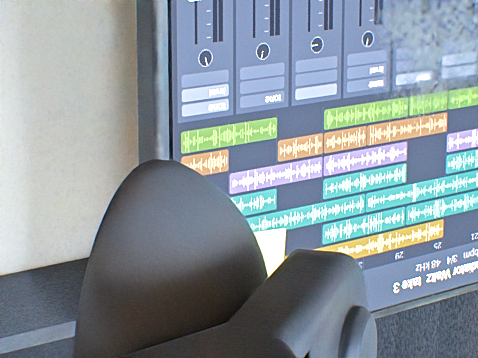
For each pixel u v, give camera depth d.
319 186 0.891
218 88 0.827
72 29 0.940
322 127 0.883
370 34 0.893
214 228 0.146
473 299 1.182
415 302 0.969
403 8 0.907
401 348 1.167
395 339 1.166
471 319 1.186
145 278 0.138
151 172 0.148
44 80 0.934
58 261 0.969
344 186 0.905
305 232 0.891
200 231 0.144
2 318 0.906
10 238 0.942
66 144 0.955
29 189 0.944
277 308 0.131
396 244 0.945
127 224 0.140
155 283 0.138
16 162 0.933
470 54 0.954
